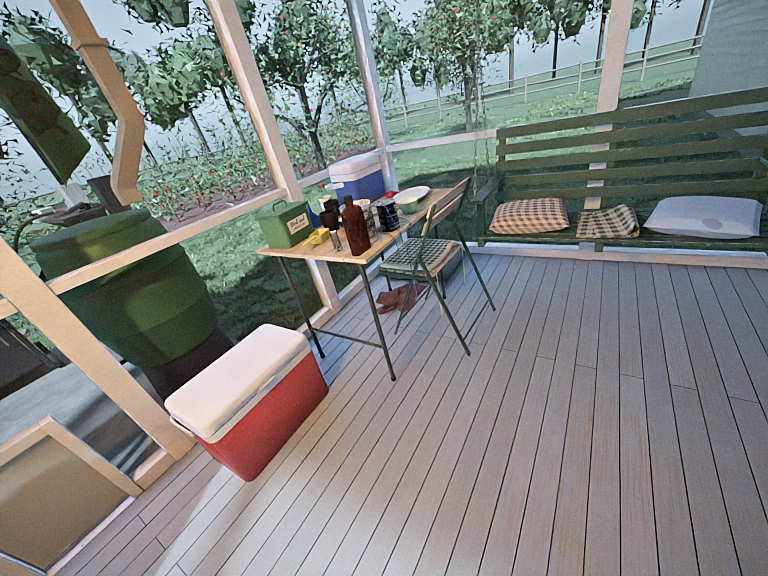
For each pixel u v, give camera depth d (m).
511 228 1.658
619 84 1.569
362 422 1.372
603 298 1.746
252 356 1.316
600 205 1.744
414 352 1.686
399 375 1.565
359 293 2.360
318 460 1.260
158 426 1.308
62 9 1.011
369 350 1.775
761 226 1.275
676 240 1.314
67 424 1.761
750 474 0.935
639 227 1.473
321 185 1.615
